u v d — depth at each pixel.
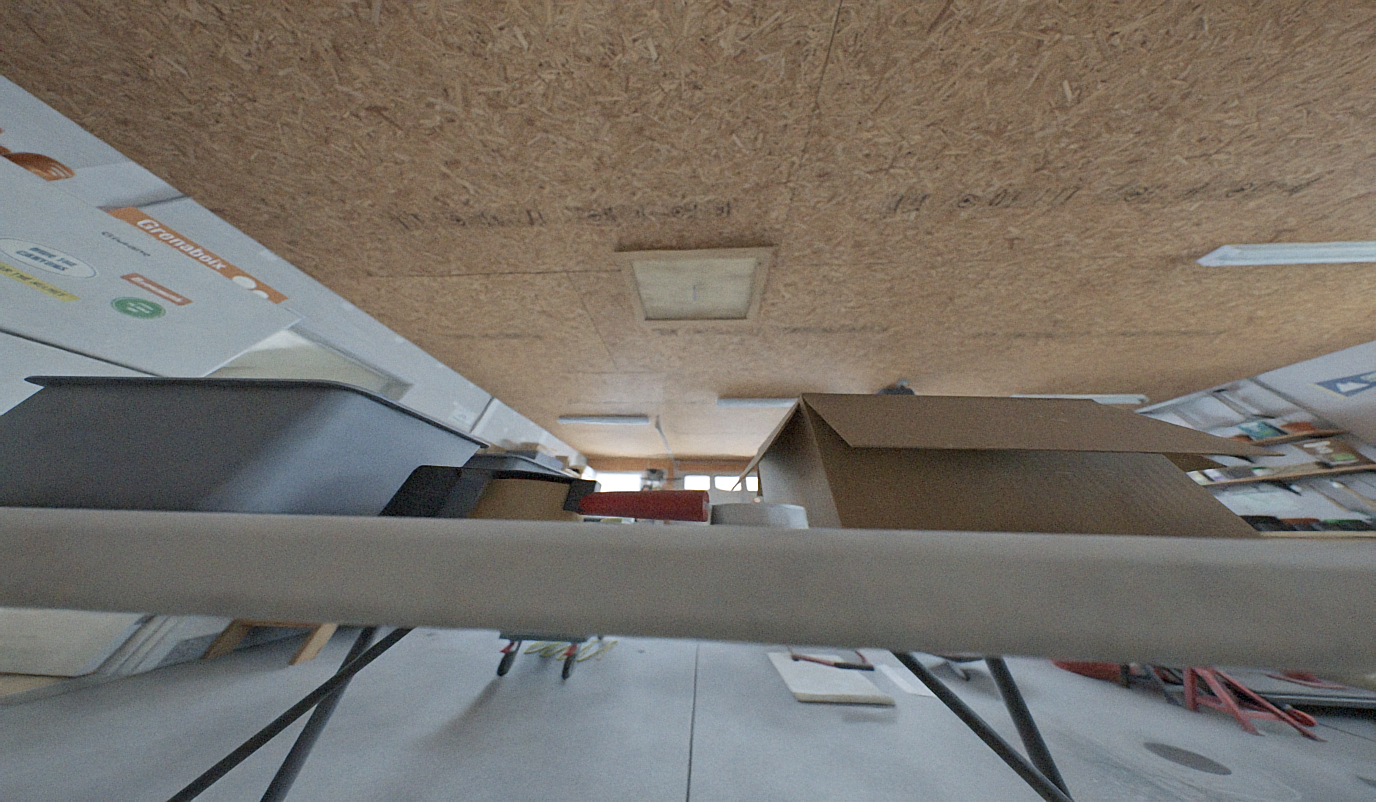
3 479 0.210
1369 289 1.618
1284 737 0.997
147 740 0.839
